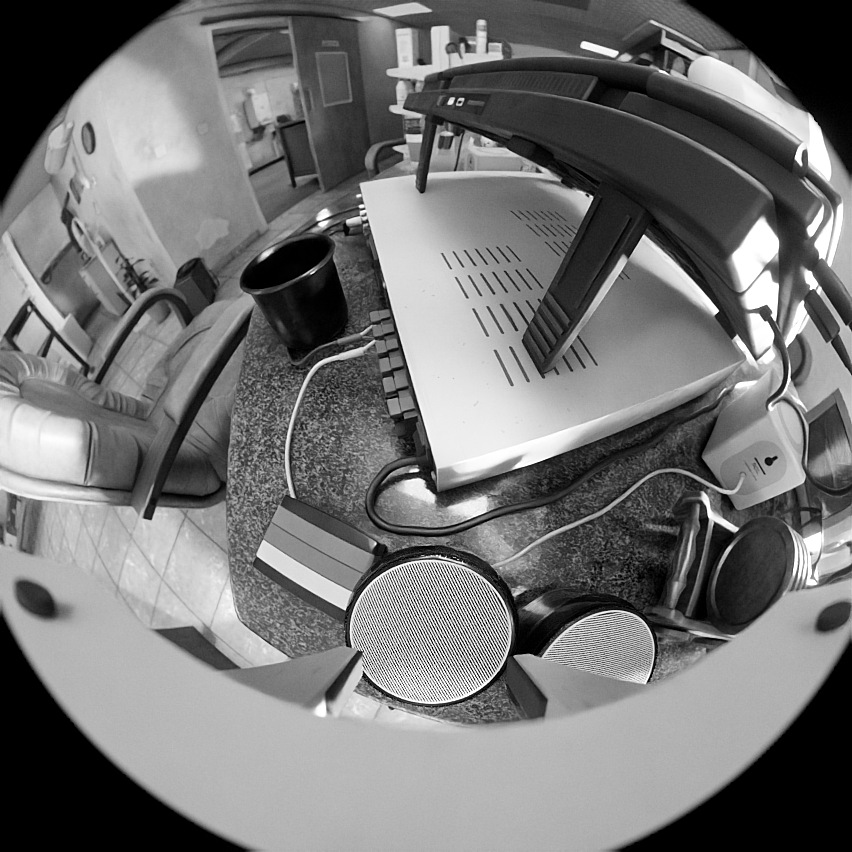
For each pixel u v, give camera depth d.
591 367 0.157
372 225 0.250
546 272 0.204
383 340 0.185
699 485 0.177
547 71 0.069
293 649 0.134
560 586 0.154
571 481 0.190
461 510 0.183
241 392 0.234
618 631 0.088
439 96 0.136
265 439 0.211
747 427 0.132
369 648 0.092
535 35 1.474
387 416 0.219
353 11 0.785
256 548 0.168
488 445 0.136
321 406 0.225
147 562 0.711
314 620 0.146
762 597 0.059
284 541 0.148
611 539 0.166
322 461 0.202
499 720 0.108
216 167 1.173
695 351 0.166
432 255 0.215
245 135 2.988
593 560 0.161
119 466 0.267
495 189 0.303
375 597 0.103
